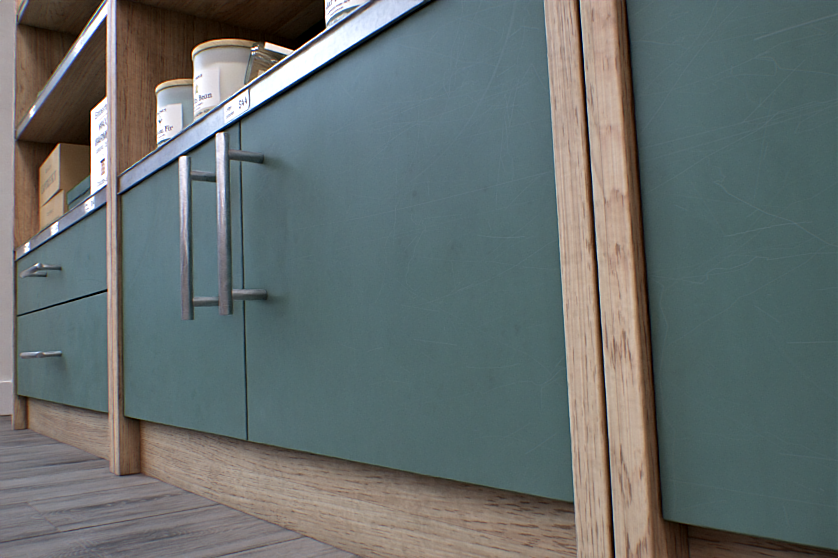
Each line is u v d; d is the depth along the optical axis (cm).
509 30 42.3
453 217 45.9
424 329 48.1
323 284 58.3
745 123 30.9
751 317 30.6
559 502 41.7
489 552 46.1
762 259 30.3
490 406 43.0
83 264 119.2
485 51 43.8
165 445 93.5
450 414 45.9
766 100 30.2
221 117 74.5
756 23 30.6
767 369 30.0
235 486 76.4
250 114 69.6
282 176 64.2
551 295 39.4
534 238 40.5
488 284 43.3
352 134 55.3
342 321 56.0
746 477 30.6
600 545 35.7
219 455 79.8
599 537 35.8
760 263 30.3
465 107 45.2
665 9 34.1
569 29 37.8
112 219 103.7
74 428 132.0
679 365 33.3
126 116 104.6
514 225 41.7
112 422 102.2
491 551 46.0
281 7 111.0
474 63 44.6
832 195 28.1
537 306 40.2
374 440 52.4
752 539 32.7
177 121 95.0
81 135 171.3
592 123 36.5
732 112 31.4
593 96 36.5
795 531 29.0
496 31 43.1
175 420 84.3
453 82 46.1
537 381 40.1
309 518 64.1
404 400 49.6
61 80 136.0
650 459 34.0
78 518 74.7
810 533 28.5
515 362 41.5
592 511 36.1
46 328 141.6
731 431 31.2
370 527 56.6
